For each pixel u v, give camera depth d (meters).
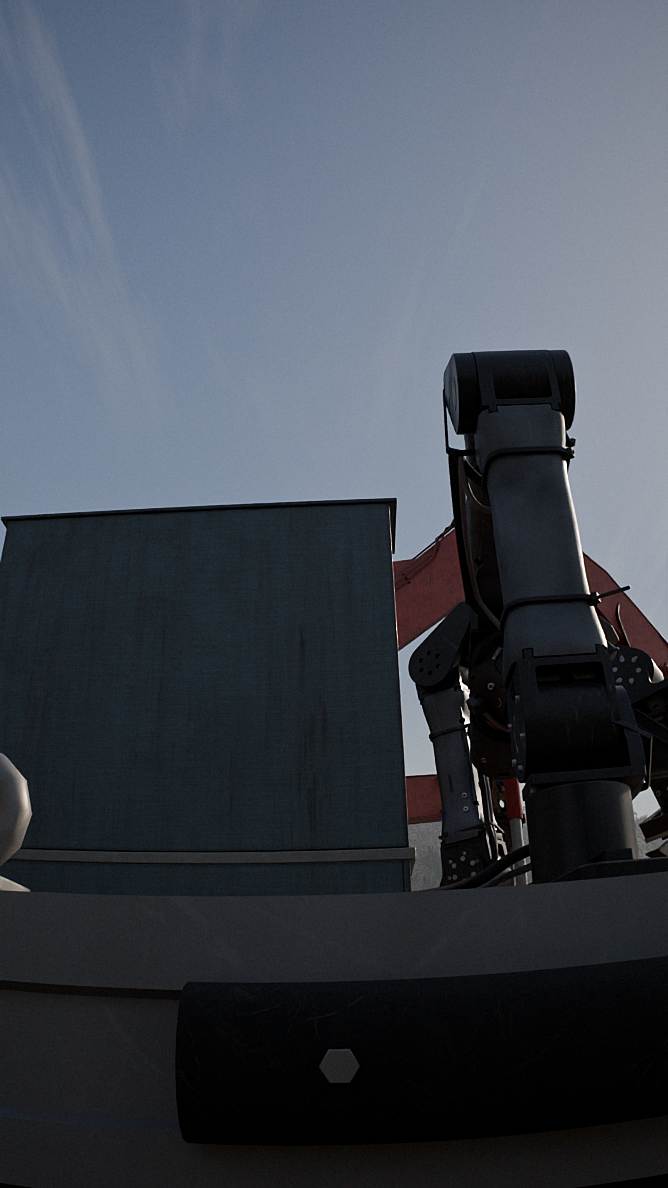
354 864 1.288
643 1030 0.283
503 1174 0.285
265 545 1.572
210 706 1.422
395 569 4.826
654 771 0.638
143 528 1.598
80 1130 0.295
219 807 1.337
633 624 5.685
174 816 1.331
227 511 1.610
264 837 1.312
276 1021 0.293
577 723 0.484
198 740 1.393
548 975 0.306
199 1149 0.292
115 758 1.380
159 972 0.329
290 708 1.417
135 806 1.339
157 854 1.301
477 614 0.756
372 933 0.336
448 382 0.678
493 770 0.772
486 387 0.602
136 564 1.560
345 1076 0.277
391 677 1.439
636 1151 0.286
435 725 1.054
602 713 0.485
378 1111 0.276
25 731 1.404
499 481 0.575
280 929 0.337
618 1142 0.288
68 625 1.502
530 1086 0.276
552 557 0.541
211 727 1.404
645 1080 0.275
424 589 4.822
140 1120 0.303
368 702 1.419
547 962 0.327
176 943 0.335
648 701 0.934
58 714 1.419
